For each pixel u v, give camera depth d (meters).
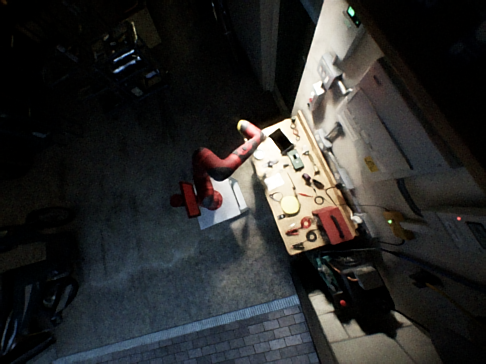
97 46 1.927
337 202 1.128
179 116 2.485
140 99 2.512
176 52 2.713
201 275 2.017
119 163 2.570
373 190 0.771
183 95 2.535
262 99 2.246
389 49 0.297
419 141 0.401
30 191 2.872
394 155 0.480
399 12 0.298
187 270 2.064
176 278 2.075
